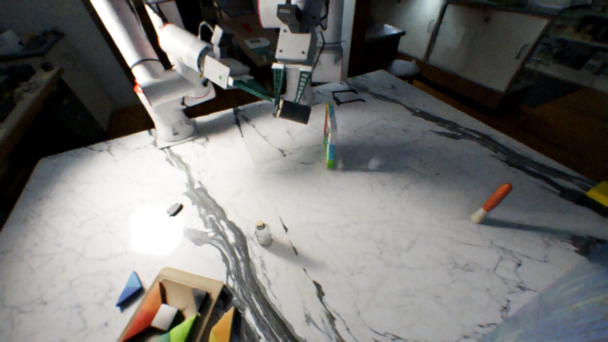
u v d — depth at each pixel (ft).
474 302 1.627
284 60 1.723
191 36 1.882
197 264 1.906
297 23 1.542
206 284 1.727
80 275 1.883
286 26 1.681
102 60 8.452
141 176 2.672
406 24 9.762
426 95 3.710
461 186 2.366
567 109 8.207
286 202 2.317
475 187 2.349
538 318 1.131
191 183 2.559
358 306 1.640
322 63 3.149
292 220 2.166
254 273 1.835
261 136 3.120
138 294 1.761
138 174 2.698
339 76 3.203
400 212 2.177
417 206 2.216
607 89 8.878
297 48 1.656
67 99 6.302
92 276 1.873
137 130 8.439
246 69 1.901
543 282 1.699
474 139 2.884
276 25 2.106
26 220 2.298
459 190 2.331
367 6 4.862
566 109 8.210
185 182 2.574
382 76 4.275
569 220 2.043
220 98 9.913
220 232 2.109
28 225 2.255
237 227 2.138
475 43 7.654
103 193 2.510
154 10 2.338
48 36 7.069
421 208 2.198
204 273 1.852
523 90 7.790
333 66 3.140
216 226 2.155
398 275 1.777
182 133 3.052
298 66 1.742
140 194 2.477
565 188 2.292
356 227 2.085
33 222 2.277
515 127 7.602
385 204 2.249
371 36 5.729
